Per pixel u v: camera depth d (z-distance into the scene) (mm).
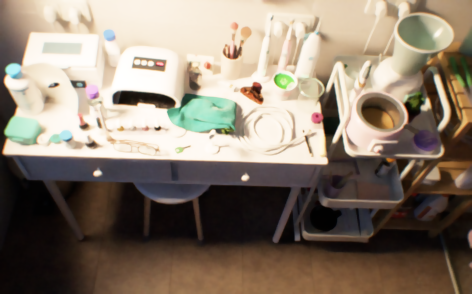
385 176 1699
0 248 1862
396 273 1972
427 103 1437
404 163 1755
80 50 1342
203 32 1474
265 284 1891
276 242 1975
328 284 1917
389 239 2055
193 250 1941
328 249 2001
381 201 1569
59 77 1314
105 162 1336
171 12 1404
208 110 1344
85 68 1324
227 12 1407
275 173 1409
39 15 1401
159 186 1582
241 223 2029
